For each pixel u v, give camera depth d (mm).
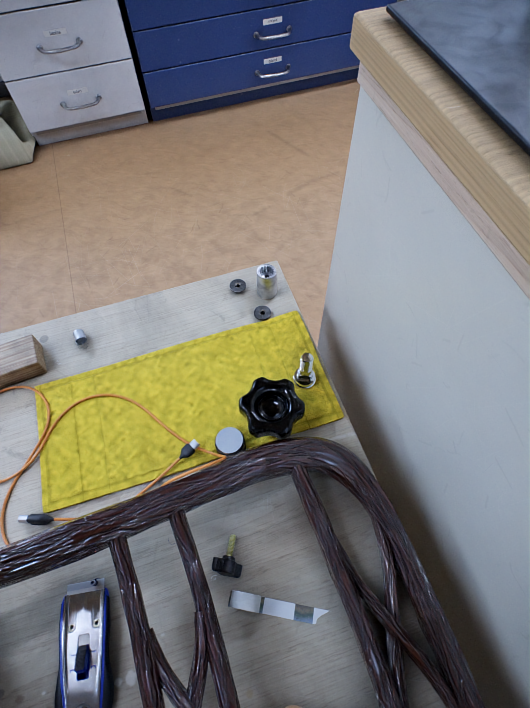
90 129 1764
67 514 520
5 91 1912
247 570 486
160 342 635
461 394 409
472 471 429
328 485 530
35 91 1549
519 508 373
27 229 1525
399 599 469
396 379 539
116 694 434
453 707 405
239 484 476
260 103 1862
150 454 549
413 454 554
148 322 653
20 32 1400
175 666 444
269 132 1763
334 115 1809
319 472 509
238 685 435
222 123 1799
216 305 665
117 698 433
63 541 421
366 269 532
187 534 446
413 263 425
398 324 492
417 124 345
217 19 1541
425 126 336
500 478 387
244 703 428
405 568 463
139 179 1641
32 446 562
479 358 367
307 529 506
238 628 459
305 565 487
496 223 294
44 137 1734
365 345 605
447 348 409
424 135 340
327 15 1642
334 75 1896
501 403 356
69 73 1536
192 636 457
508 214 282
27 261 1452
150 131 1784
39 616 469
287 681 436
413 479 577
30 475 544
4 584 410
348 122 1783
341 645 450
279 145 1721
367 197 477
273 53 1694
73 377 606
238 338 631
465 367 390
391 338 519
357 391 693
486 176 291
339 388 784
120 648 453
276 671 440
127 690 436
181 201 1577
